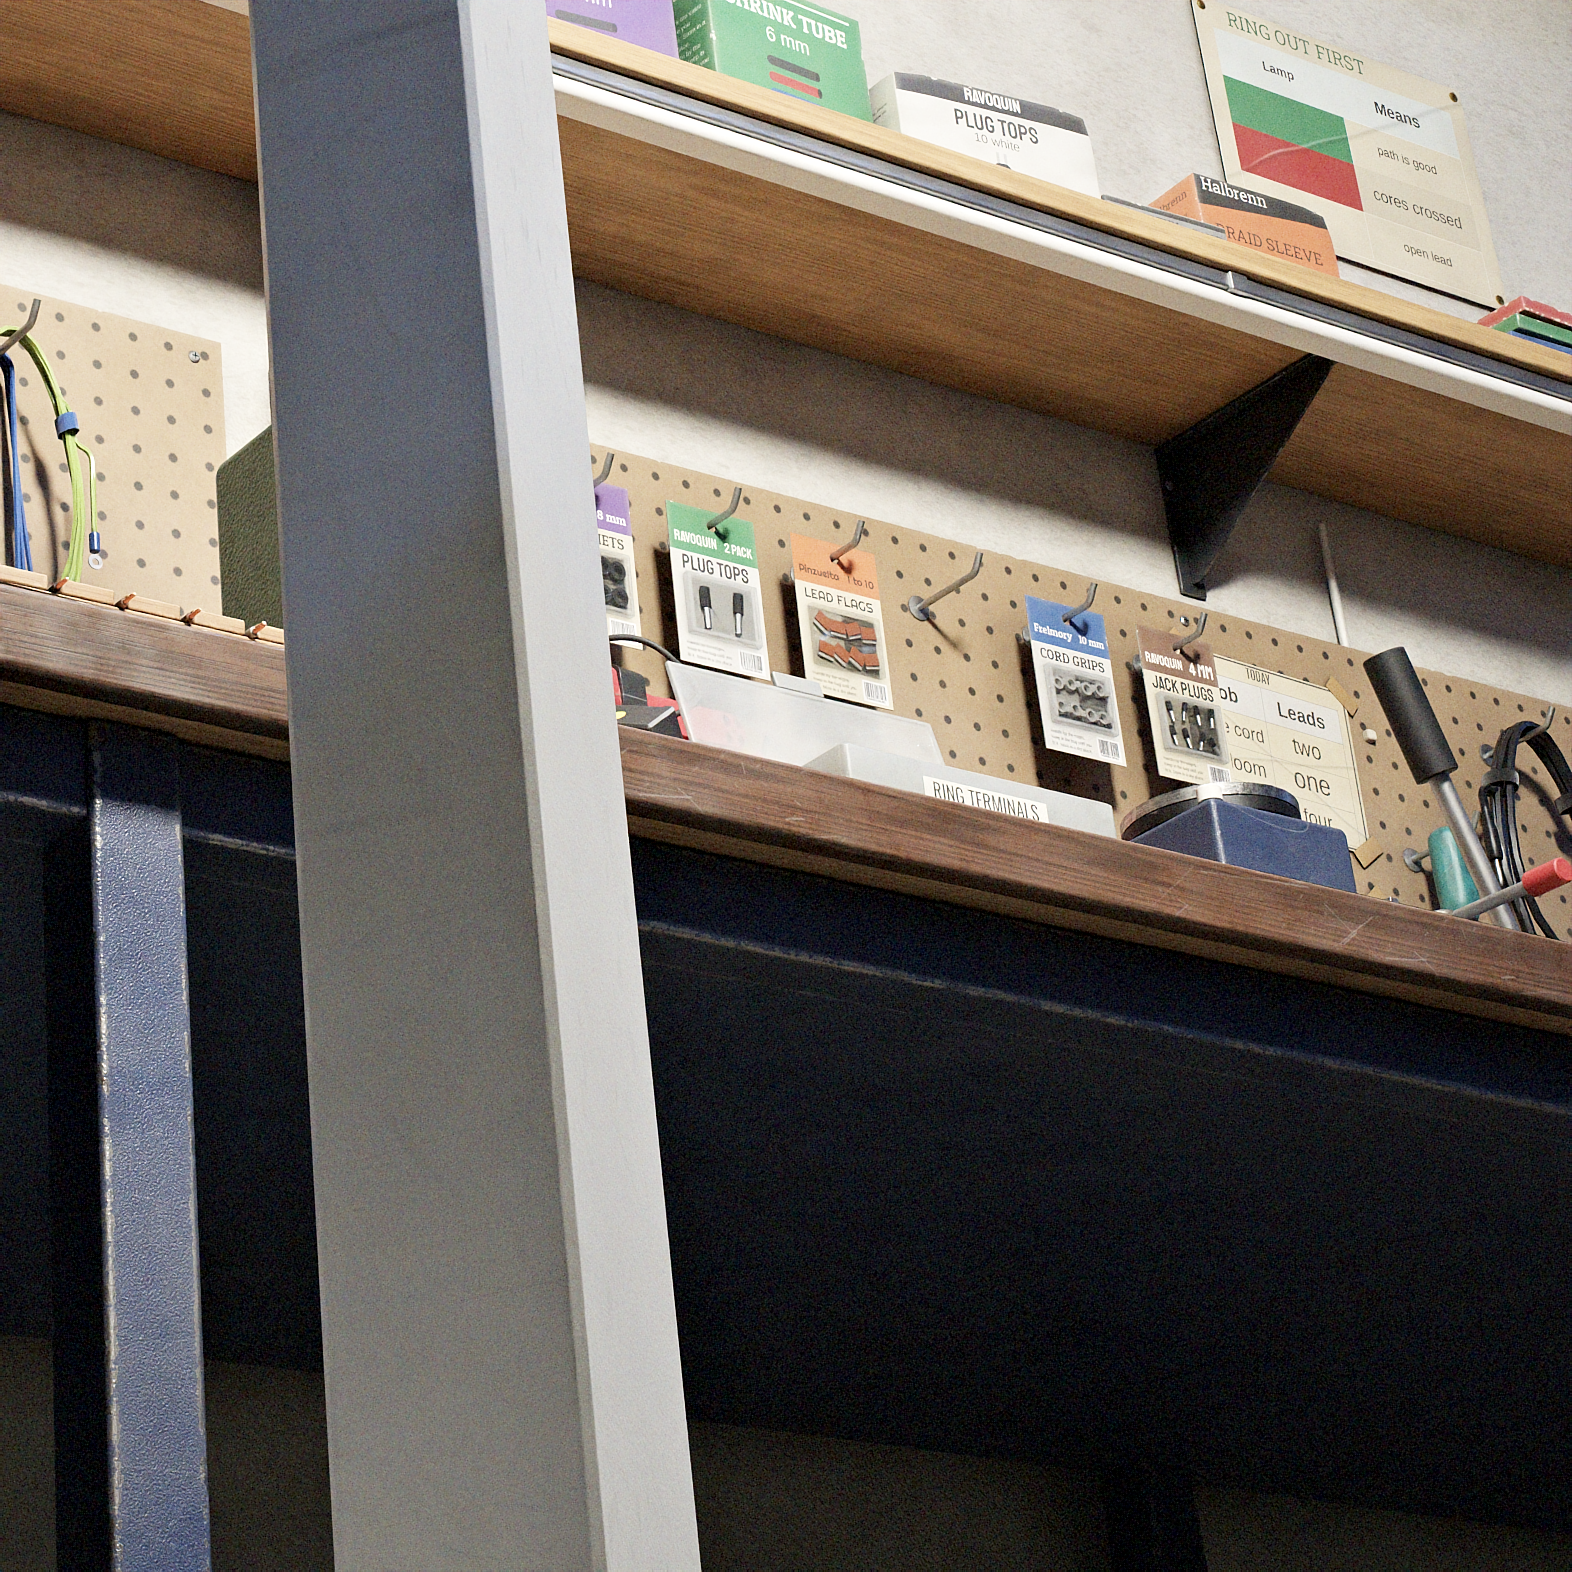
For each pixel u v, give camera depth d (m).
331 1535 2.186
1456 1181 2.013
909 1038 1.795
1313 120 3.277
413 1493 0.553
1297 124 3.262
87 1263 1.457
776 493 2.723
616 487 2.592
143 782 1.551
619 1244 0.575
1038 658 2.741
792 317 2.788
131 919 1.520
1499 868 2.906
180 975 1.520
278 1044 1.754
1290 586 3.001
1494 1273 2.150
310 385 0.640
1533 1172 2.008
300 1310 2.083
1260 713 2.894
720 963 1.703
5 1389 2.117
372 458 0.629
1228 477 2.928
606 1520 0.543
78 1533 1.419
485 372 0.627
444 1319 0.562
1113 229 2.713
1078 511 2.906
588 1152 0.573
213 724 1.557
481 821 0.593
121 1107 1.480
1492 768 2.955
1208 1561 2.524
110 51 2.463
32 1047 1.739
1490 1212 2.059
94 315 2.462
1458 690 3.035
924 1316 2.158
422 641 0.611
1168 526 2.952
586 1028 0.585
